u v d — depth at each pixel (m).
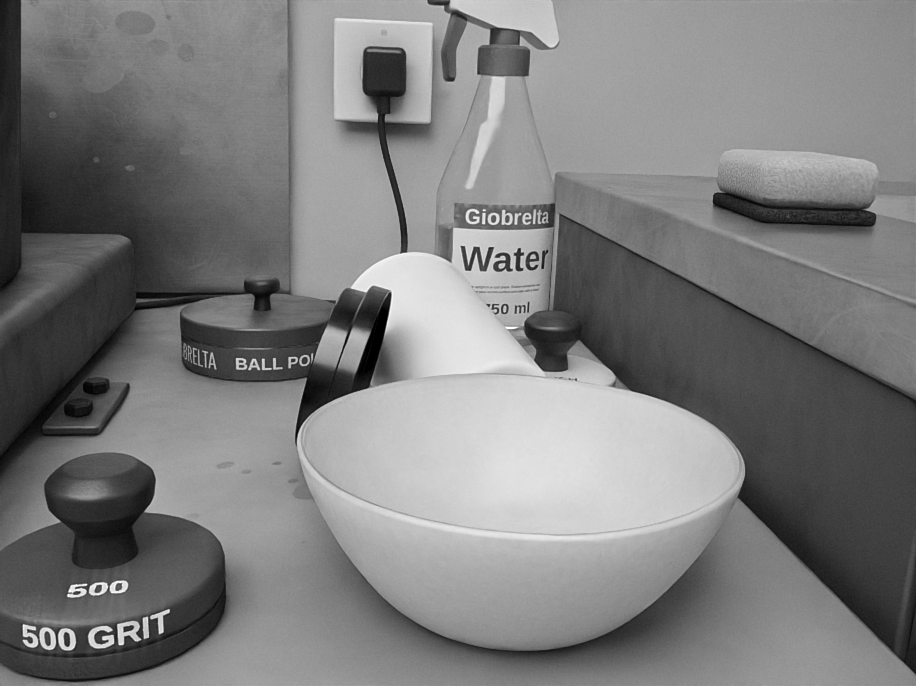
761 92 0.857
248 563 0.368
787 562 0.385
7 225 0.507
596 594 0.280
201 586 0.309
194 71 0.779
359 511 0.282
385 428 0.392
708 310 0.505
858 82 0.866
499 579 0.272
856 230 0.500
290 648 0.313
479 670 0.304
